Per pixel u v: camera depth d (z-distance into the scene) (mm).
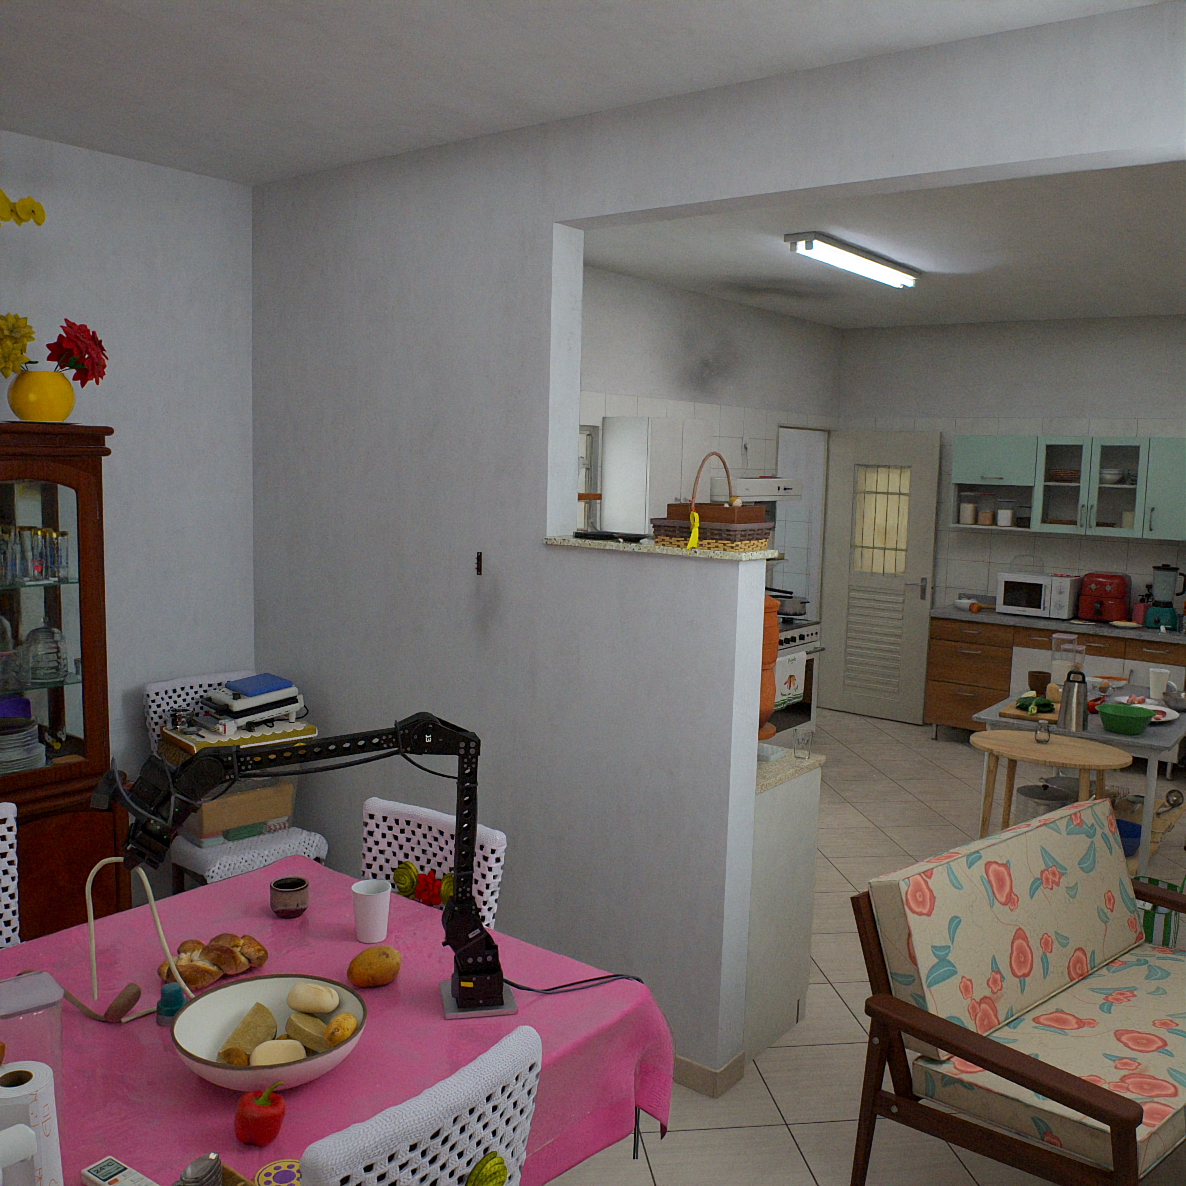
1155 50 2338
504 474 3573
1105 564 7312
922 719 8030
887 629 8162
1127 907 3367
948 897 2836
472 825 2159
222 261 4180
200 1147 1713
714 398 6998
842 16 2482
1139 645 6715
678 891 3287
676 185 3098
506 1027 2120
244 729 3923
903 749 7371
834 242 5000
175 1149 1705
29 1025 2059
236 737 3823
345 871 4225
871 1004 2680
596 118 3245
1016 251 5129
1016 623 7133
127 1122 1770
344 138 3574
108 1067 1929
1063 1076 2360
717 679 3147
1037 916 3052
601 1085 2149
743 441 7308
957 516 7702
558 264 3410
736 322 7122
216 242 4152
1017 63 2516
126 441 3947
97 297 3808
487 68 2893
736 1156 2978
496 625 3646
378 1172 1443
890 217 4521
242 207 4224
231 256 4209
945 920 2808
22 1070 1491
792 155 2878
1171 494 6744
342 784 4192
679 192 3094
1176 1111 2399
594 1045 2093
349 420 4005
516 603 3585
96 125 3448
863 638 8282
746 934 3318
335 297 4001
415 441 3808
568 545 3405
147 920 2535
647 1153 2984
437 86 3045
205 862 3769
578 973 2330
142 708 4095
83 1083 1875
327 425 4081
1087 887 3246
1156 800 5537
